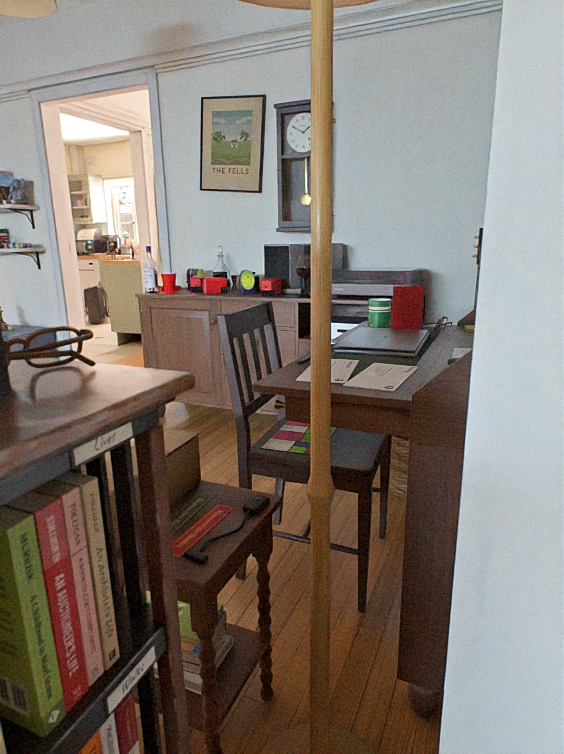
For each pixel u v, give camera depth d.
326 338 0.722
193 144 3.065
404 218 2.677
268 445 1.517
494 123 0.421
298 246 2.828
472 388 0.481
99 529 0.412
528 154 0.416
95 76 3.198
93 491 0.402
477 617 0.538
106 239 8.097
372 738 1.091
